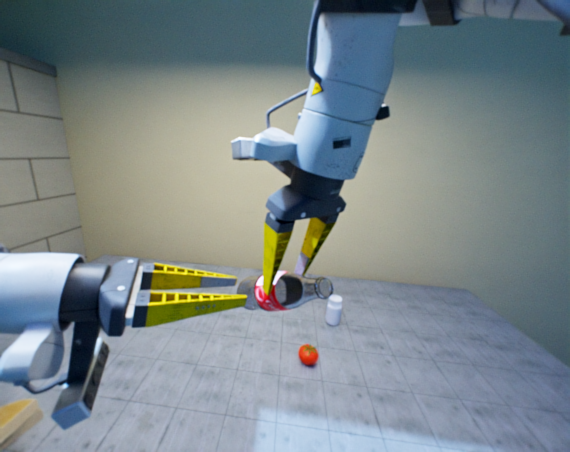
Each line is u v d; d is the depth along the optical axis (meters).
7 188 1.026
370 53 0.176
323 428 0.524
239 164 1.176
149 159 1.231
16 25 1.139
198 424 0.518
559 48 0.897
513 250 1.114
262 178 1.179
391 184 1.107
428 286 1.146
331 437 0.508
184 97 1.125
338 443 0.498
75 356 0.245
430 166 1.064
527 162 1.011
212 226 1.286
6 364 0.168
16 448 0.460
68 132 1.250
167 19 1.046
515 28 0.898
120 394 0.571
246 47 1.035
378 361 0.705
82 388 0.241
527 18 0.148
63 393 0.240
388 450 0.491
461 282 1.187
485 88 0.961
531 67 0.923
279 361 0.686
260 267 1.314
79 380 0.251
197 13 1.025
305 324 0.842
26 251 1.121
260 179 1.182
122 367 0.640
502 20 0.897
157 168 1.238
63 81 1.181
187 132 1.168
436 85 0.980
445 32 0.930
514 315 1.196
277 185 1.179
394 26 0.166
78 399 0.230
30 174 1.109
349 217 1.174
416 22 0.199
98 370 0.273
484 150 1.020
